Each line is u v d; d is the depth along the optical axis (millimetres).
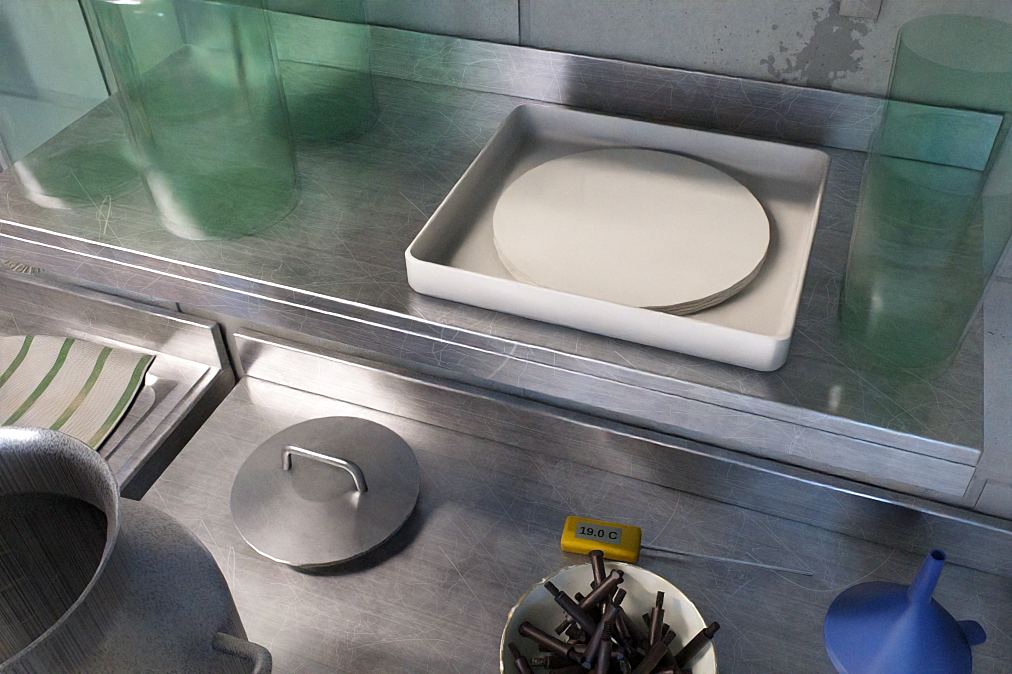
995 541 804
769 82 633
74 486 535
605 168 608
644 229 557
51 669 448
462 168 635
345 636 798
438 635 797
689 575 836
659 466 894
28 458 529
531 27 675
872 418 457
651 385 488
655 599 756
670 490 908
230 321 1015
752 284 531
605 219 565
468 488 914
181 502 909
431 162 641
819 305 521
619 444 894
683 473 888
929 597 722
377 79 735
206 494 915
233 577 844
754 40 624
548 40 677
